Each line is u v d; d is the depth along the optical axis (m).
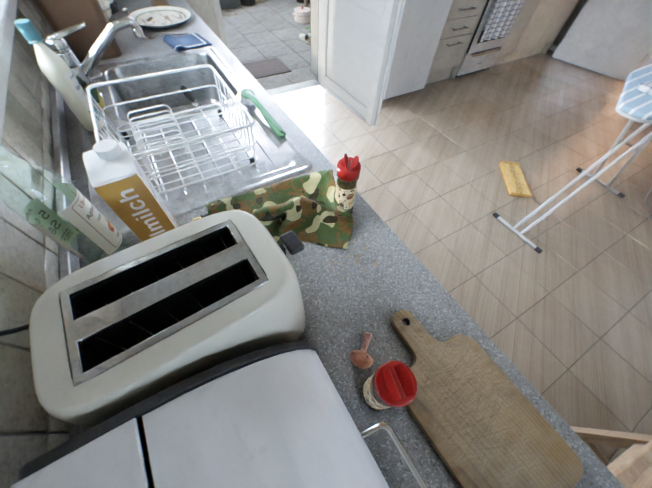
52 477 0.193
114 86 0.940
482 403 0.381
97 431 0.208
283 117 0.805
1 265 0.353
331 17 2.242
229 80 0.917
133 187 0.376
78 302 0.272
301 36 3.459
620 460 0.780
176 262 0.316
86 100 0.676
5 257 0.365
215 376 0.246
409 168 2.117
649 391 1.262
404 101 2.715
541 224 1.838
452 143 2.335
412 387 0.275
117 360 0.232
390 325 0.456
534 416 0.375
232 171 0.630
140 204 0.399
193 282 0.277
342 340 0.438
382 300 0.481
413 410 0.372
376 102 2.233
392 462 0.351
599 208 1.953
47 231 0.381
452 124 2.509
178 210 0.575
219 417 0.228
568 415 1.191
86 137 0.703
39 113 0.656
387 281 0.504
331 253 0.534
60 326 0.247
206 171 0.624
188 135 0.740
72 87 0.637
